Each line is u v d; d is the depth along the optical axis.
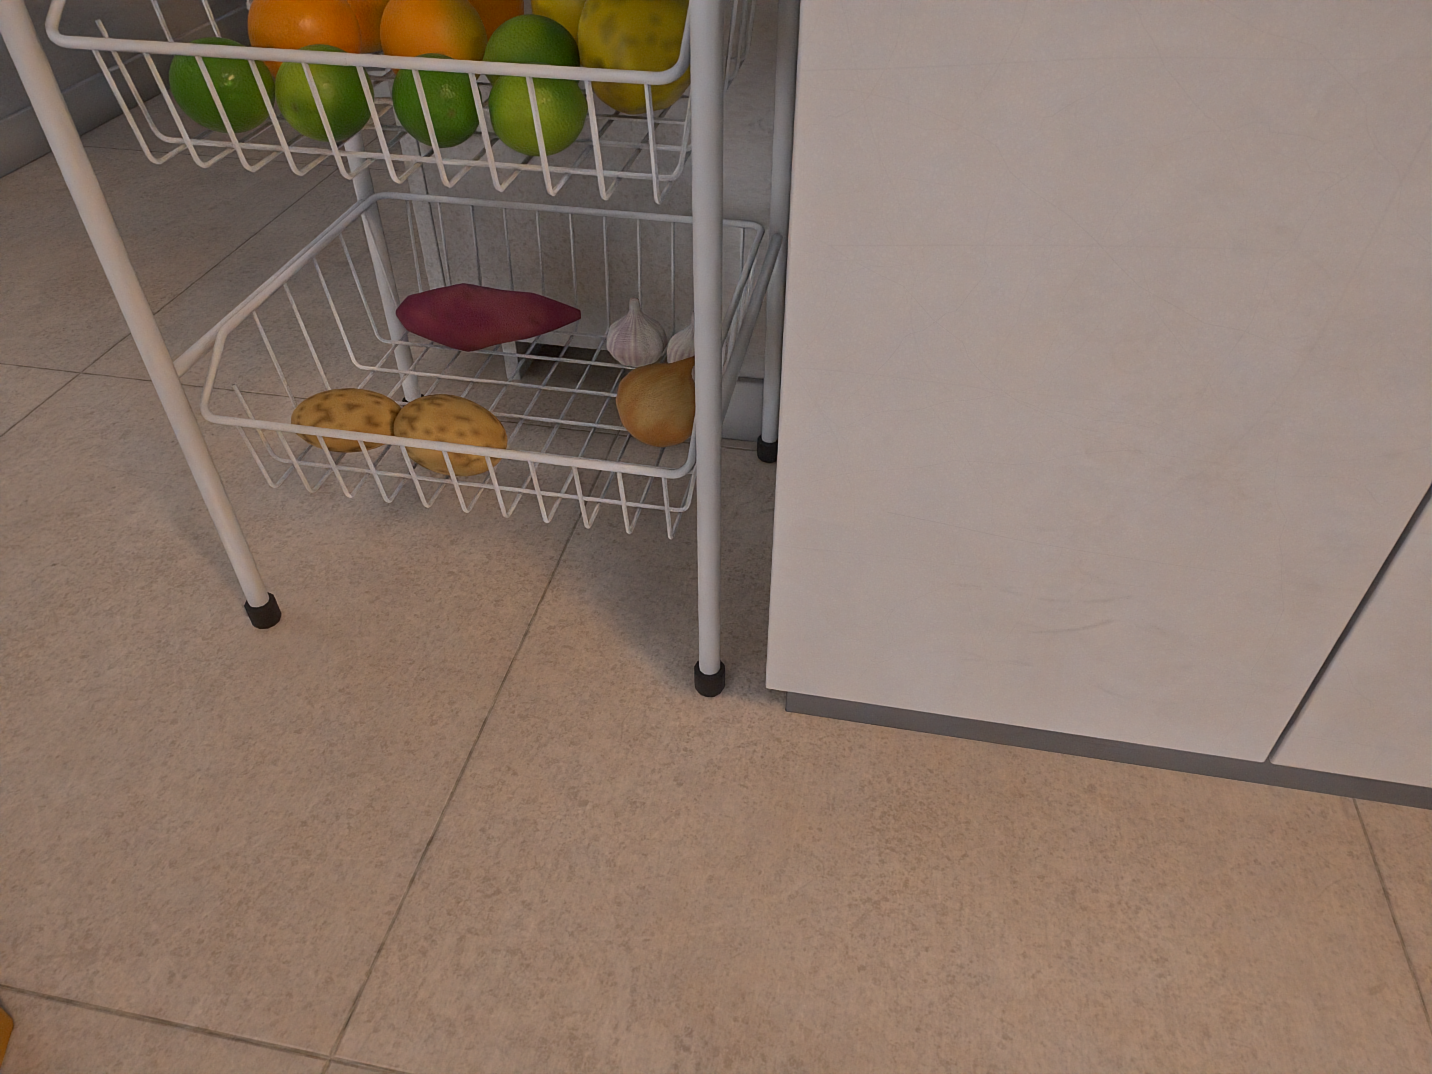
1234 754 0.584
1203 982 0.592
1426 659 0.512
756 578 0.854
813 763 0.710
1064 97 0.374
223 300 1.227
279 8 0.613
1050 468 0.481
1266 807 0.683
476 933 0.615
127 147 1.615
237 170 1.542
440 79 0.550
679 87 0.604
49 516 0.916
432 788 0.694
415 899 0.632
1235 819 0.676
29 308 1.211
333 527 0.904
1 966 0.599
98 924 0.619
